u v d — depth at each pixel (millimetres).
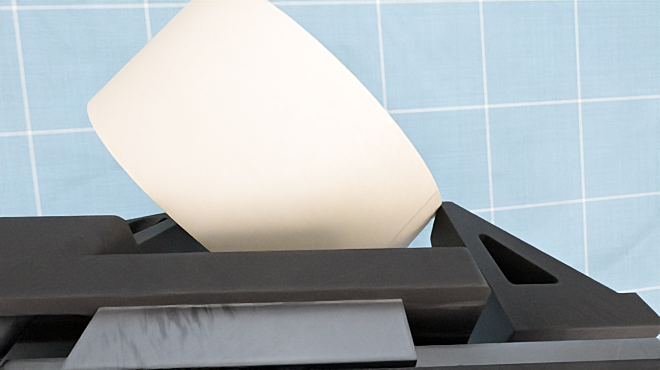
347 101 70
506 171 200
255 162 68
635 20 207
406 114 191
